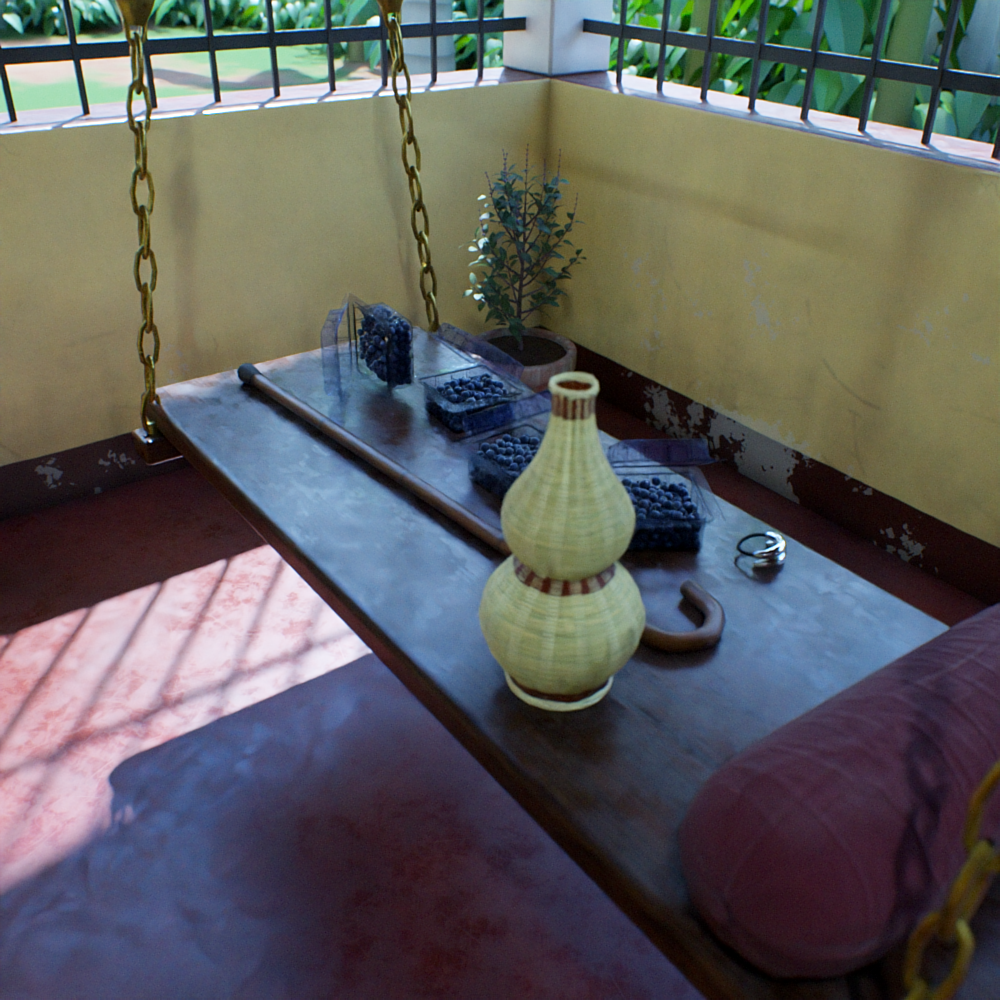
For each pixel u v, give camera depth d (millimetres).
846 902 630
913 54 4386
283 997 1174
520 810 1421
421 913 1274
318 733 1546
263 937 1242
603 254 2429
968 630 835
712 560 1139
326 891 1300
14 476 2032
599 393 2601
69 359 1998
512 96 2358
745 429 2221
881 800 665
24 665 1672
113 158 1886
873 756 692
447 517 1209
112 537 2009
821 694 948
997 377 1711
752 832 657
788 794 669
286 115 2051
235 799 1431
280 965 1209
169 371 2136
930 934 550
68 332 1974
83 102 1901
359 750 1516
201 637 1742
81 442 2086
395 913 1274
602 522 826
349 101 2120
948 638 832
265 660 1692
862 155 1793
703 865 680
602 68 2483
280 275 2196
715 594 1082
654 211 2249
